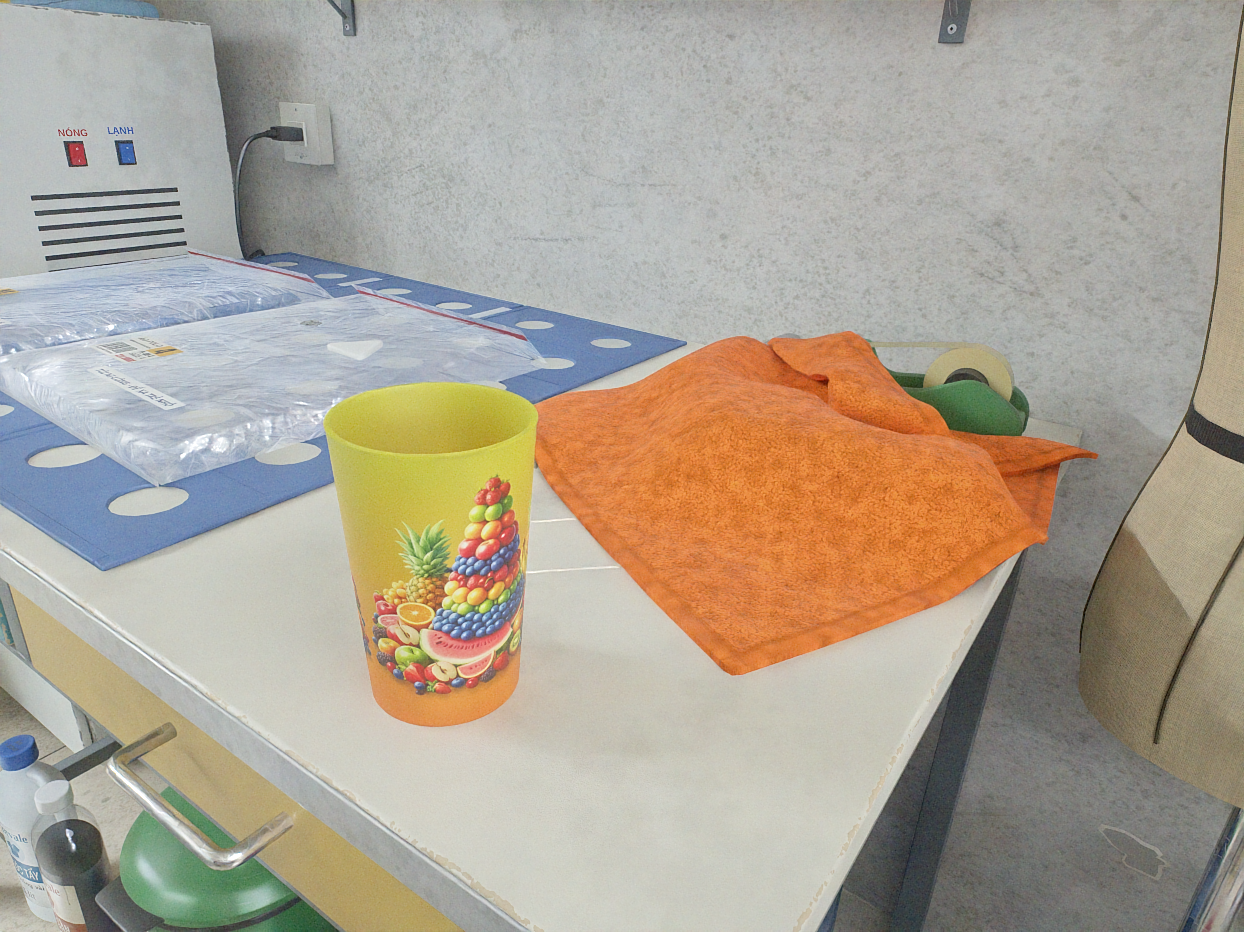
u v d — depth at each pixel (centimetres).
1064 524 74.6
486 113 97.4
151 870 78.8
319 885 39.8
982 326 73.3
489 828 30.0
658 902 27.6
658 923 26.9
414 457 28.7
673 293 90.4
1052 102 65.3
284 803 39.2
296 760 32.8
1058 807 83.3
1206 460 46.9
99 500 50.6
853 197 76.2
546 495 54.6
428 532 30.1
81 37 101.4
